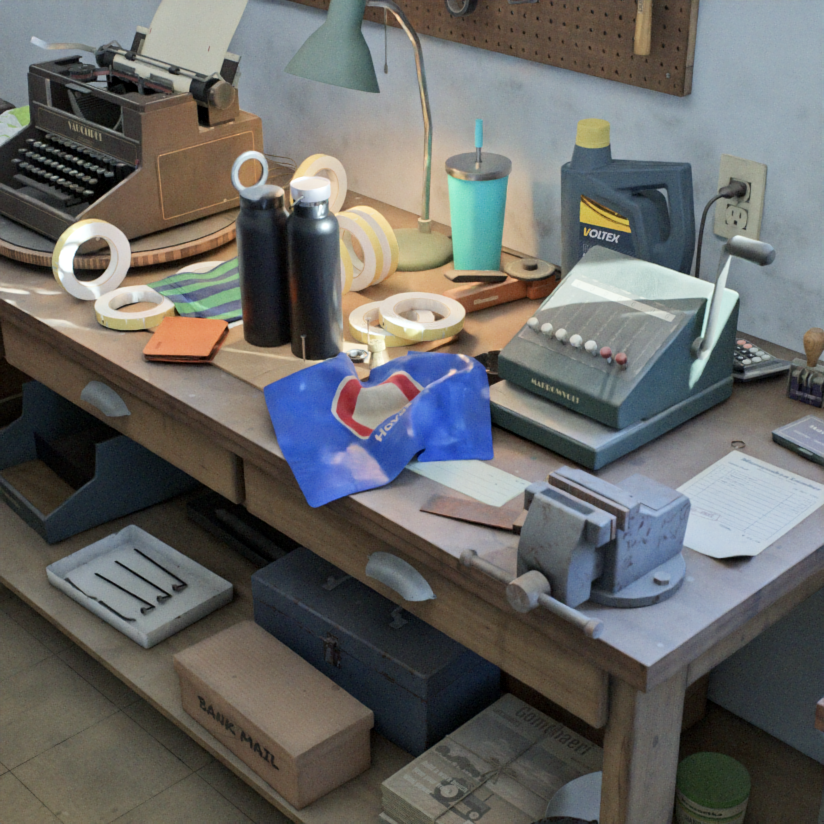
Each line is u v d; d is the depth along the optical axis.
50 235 2.253
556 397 1.762
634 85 2.016
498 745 2.130
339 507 1.692
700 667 1.558
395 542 1.632
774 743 2.259
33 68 2.384
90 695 2.682
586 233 1.996
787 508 1.635
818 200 1.890
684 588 1.501
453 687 2.204
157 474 2.855
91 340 2.043
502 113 2.253
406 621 2.260
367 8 2.364
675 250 1.936
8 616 2.902
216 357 1.981
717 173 1.993
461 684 2.218
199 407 1.862
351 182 2.584
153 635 2.475
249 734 2.175
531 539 1.422
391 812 2.075
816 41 1.815
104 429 3.097
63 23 3.123
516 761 2.099
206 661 2.274
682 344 1.741
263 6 2.599
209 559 2.720
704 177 2.011
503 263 2.280
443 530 1.601
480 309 2.126
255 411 1.851
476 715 2.189
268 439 1.786
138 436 2.052
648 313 1.762
